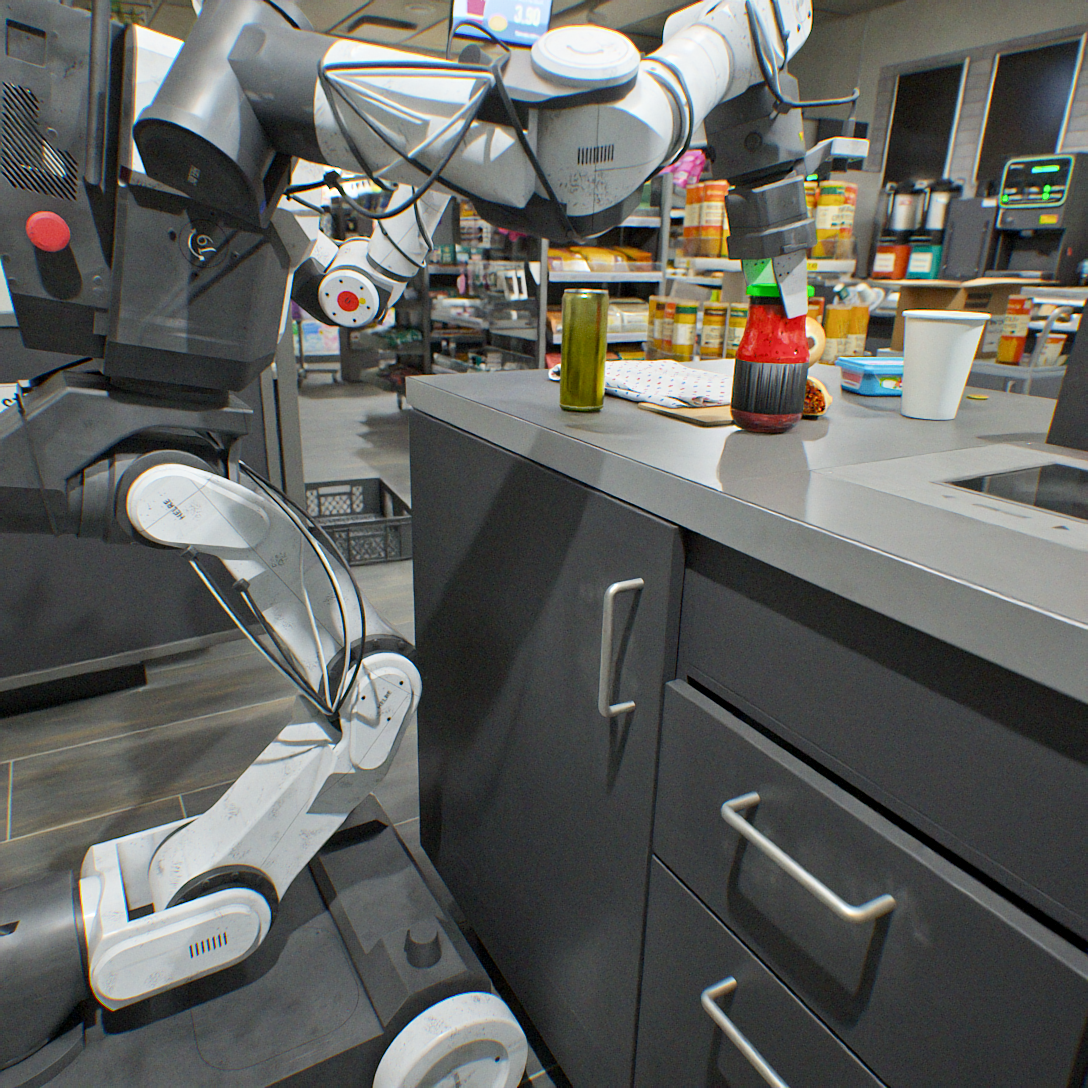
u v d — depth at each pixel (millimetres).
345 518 3604
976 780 528
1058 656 456
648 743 807
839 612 603
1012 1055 513
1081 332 837
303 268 1098
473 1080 1097
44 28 711
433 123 612
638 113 616
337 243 1173
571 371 971
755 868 695
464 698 1207
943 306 3118
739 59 714
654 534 750
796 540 608
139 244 772
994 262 4924
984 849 531
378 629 1088
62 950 991
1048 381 4423
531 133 610
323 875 1299
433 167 631
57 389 840
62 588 1952
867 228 5788
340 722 1067
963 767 535
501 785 1134
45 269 759
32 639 1949
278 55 631
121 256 770
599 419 951
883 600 549
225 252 807
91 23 697
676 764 772
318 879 1301
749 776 685
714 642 730
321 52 628
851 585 570
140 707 2115
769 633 669
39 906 1007
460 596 1165
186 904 1035
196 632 2153
